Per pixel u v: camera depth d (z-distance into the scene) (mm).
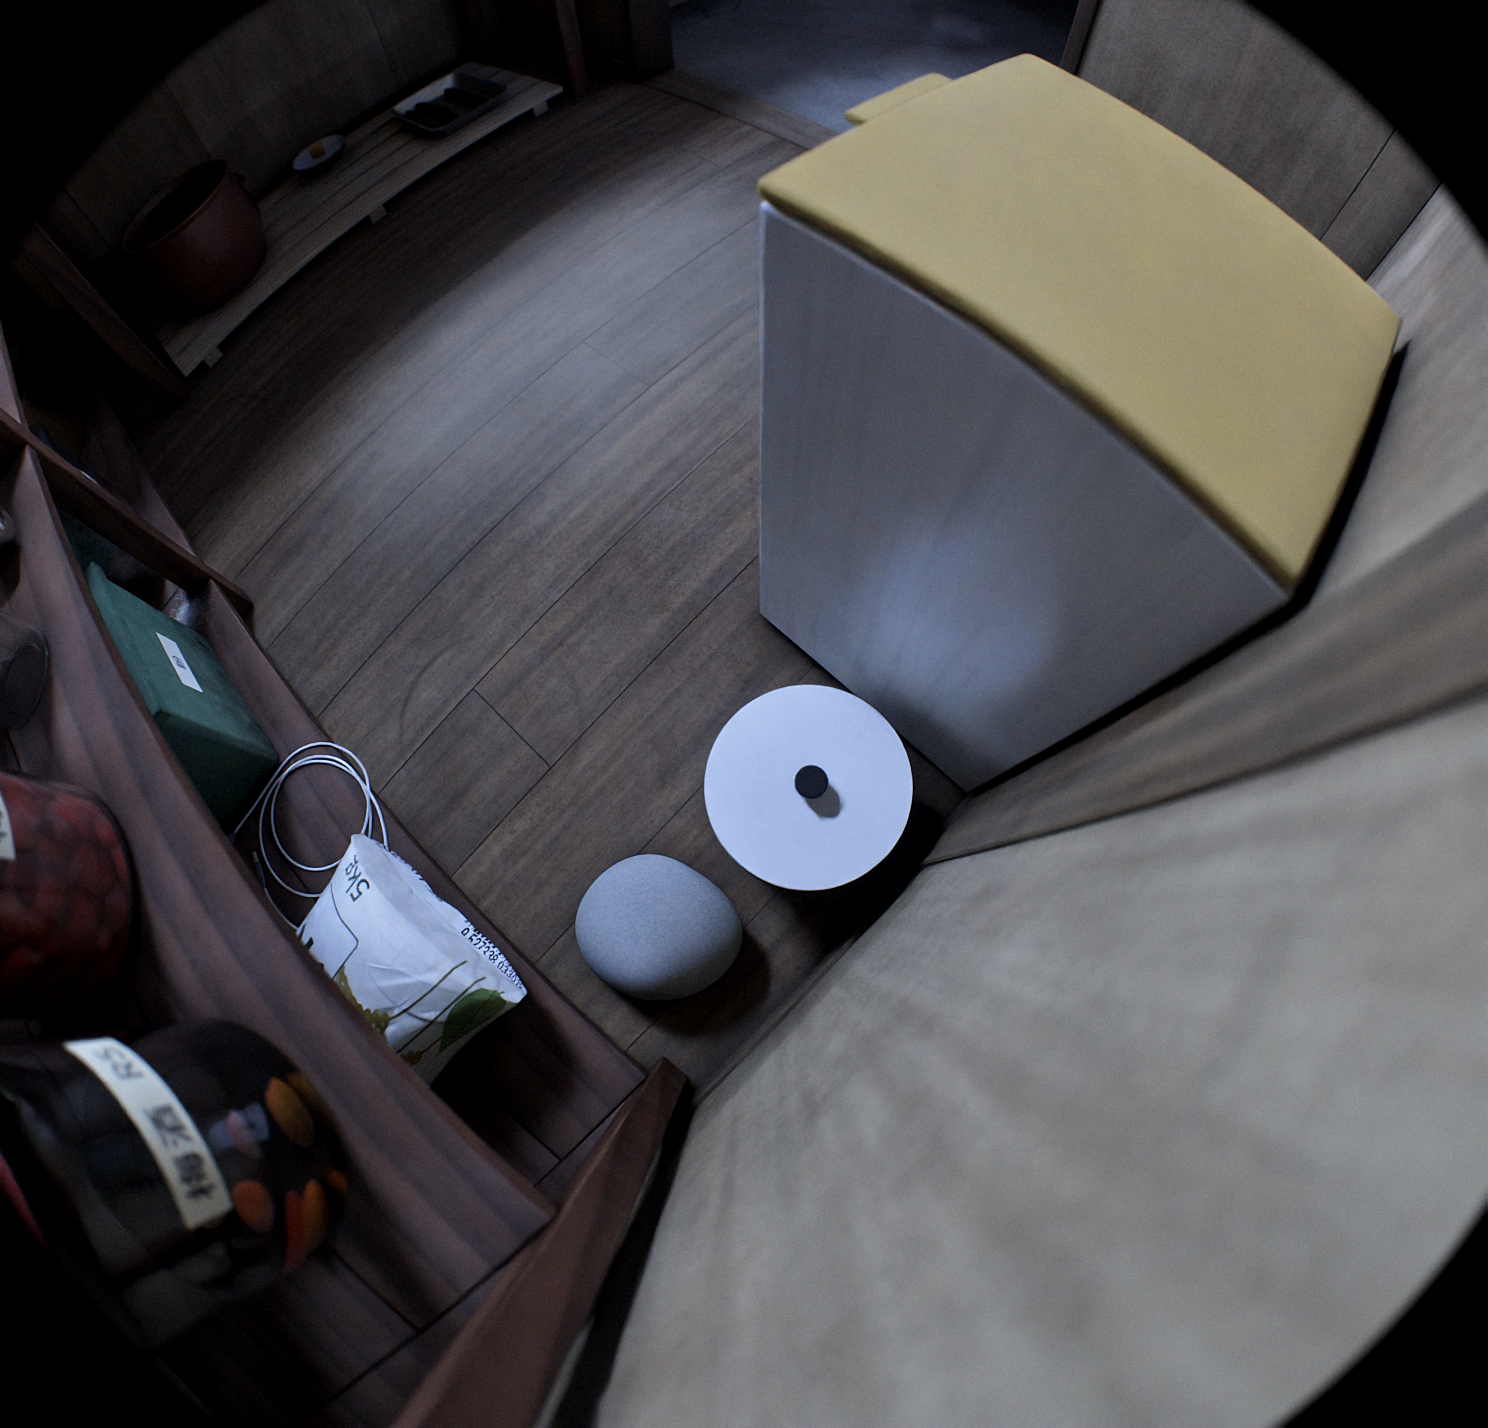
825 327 440
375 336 1180
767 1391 184
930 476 496
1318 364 337
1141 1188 144
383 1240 381
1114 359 331
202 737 722
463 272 1208
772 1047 780
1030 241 349
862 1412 142
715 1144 597
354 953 679
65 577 485
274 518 1103
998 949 406
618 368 1145
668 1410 211
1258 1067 141
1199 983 196
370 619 1060
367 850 758
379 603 1065
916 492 525
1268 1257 91
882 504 574
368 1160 394
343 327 1190
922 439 468
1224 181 375
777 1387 182
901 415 463
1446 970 101
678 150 1277
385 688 1037
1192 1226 117
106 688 462
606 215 1232
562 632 1051
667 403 1129
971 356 371
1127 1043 208
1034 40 1439
